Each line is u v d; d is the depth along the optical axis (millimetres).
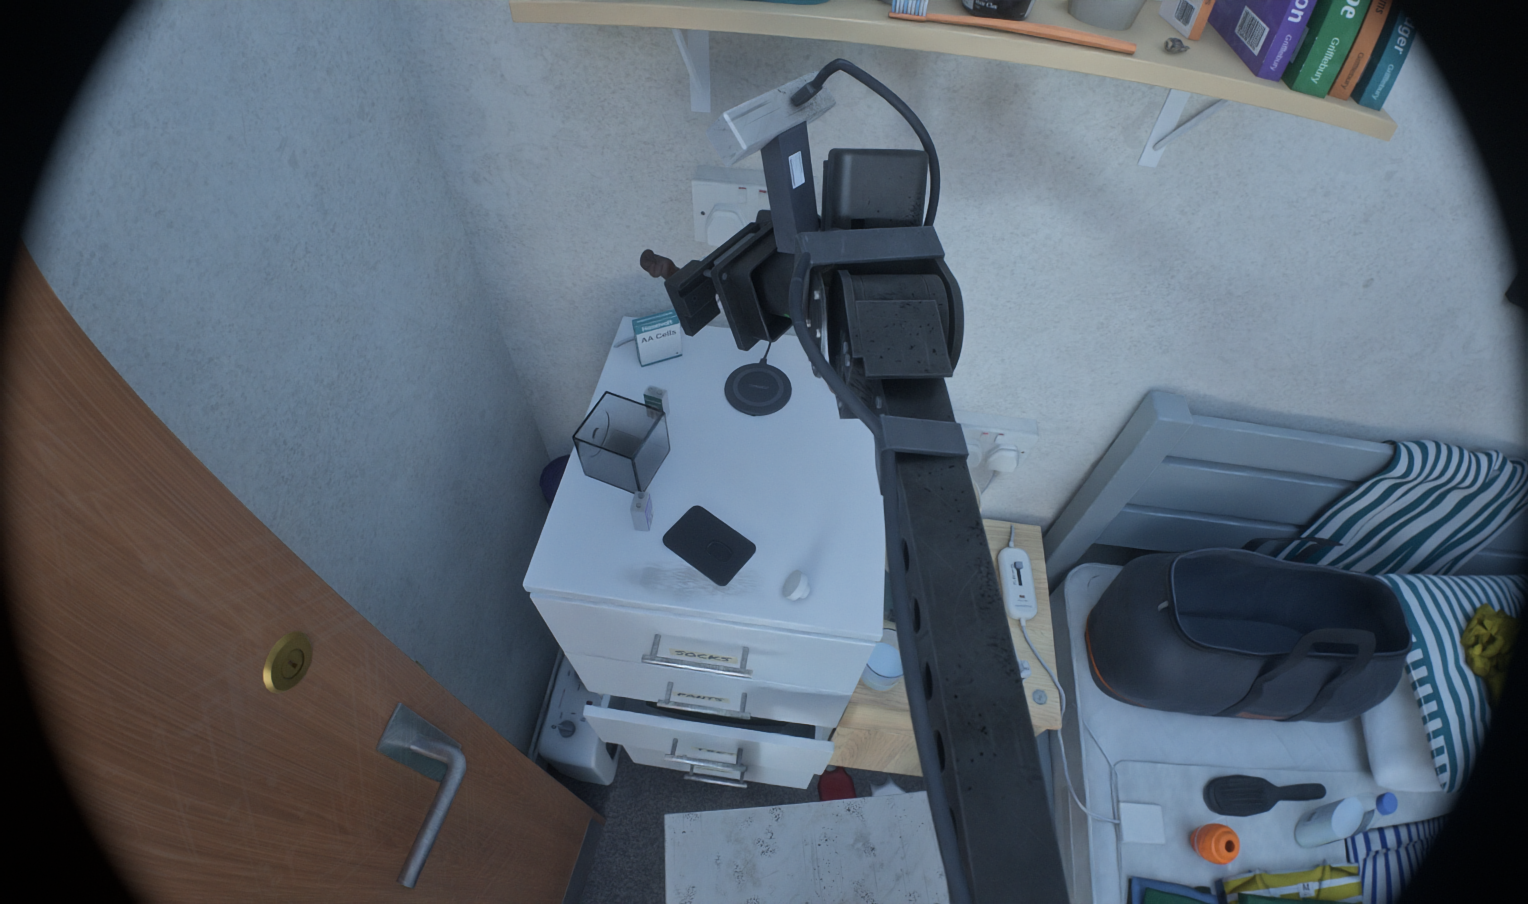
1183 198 731
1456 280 730
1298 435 938
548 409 1218
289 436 628
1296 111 479
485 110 761
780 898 665
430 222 825
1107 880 940
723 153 398
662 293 959
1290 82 471
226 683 373
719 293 470
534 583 725
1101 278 837
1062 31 476
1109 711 1091
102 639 284
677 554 746
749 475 818
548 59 704
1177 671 943
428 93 749
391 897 599
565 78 721
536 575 731
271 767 420
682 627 750
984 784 225
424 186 798
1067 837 1059
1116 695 1087
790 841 698
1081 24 512
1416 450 919
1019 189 758
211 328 516
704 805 1469
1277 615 1162
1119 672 1025
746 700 912
